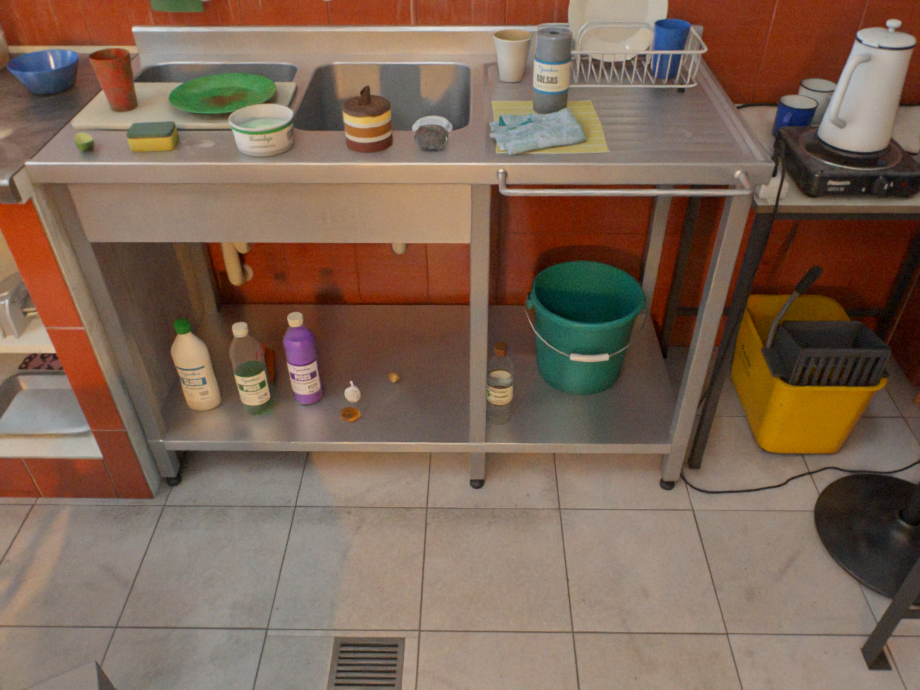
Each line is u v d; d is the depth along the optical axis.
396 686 1.525
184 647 1.592
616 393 1.939
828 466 1.968
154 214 1.430
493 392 1.786
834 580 1.707
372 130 1.345
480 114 1.503
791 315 2.131
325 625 1.630
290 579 1.718
